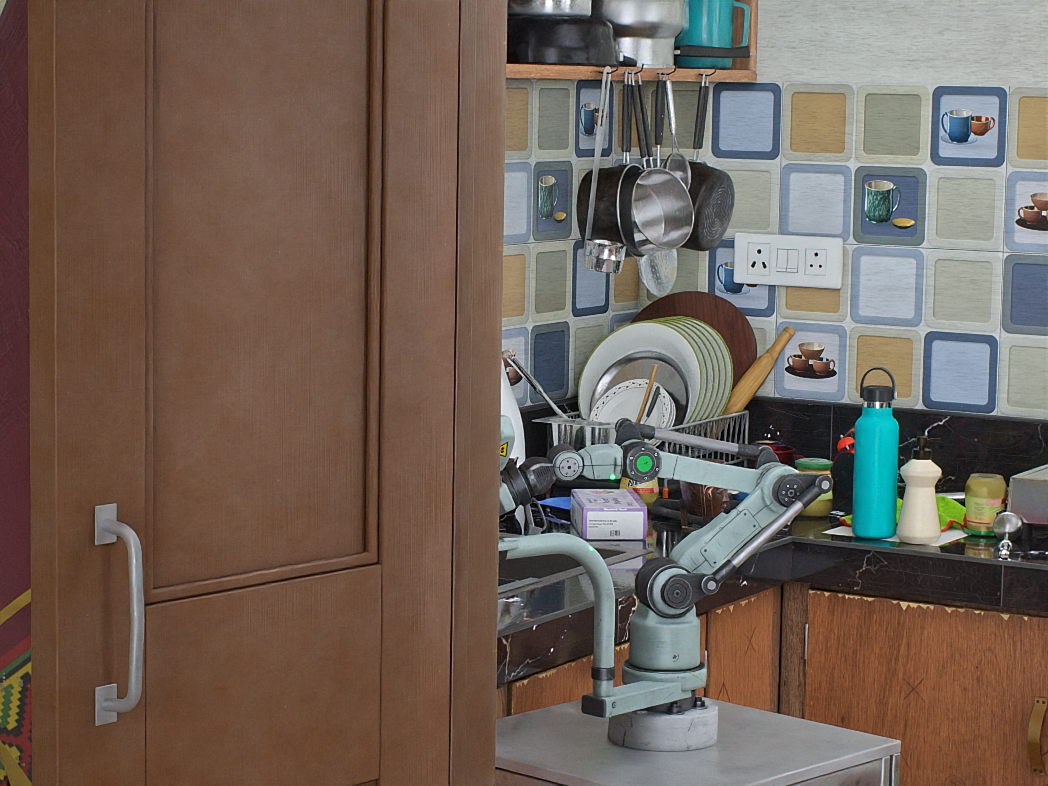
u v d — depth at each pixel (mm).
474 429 2578
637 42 4782
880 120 5004
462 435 2537
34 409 2130
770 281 5141
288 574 2332
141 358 2175
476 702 2620
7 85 2536
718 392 4967
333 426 2368
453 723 2563
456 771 2575
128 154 2145
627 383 4954
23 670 2474
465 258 2518
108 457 2158
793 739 3520
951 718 4341
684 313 5191
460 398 2529
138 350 2172
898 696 4386
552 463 3412
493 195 2576
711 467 3493
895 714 4392
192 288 2225
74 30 2092
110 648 2178
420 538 2452
